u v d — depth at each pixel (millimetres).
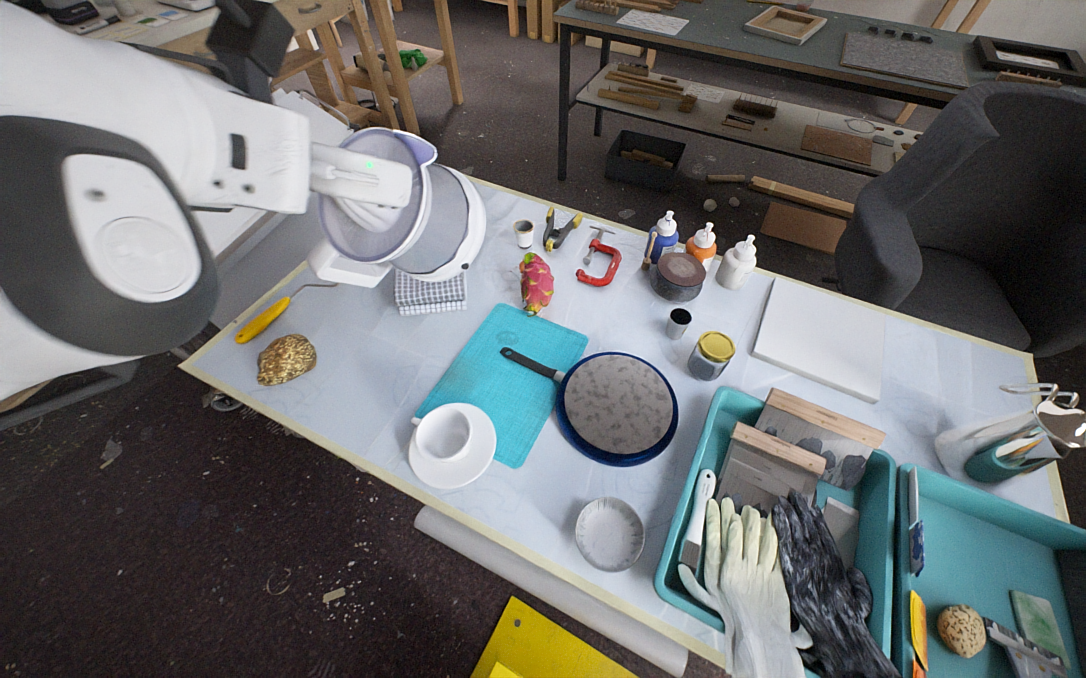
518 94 3001
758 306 926
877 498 651
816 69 1498
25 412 229
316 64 2194
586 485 691
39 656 1112
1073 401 611
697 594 567
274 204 266
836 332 863
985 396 805
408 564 1256
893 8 2985
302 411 758
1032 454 607
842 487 691
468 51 3414
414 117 2550
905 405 790
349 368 812
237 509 1336
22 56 177
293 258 1264
